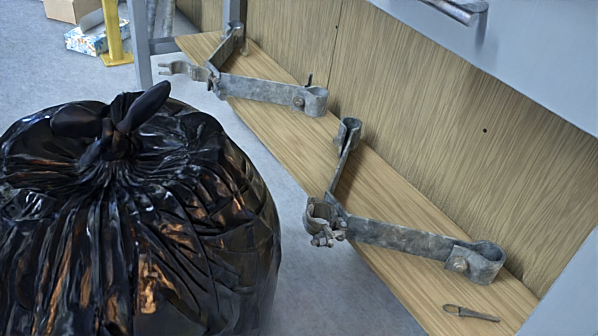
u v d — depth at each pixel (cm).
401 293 82.0
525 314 82.1
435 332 76.9
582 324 40.5
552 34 36.2
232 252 52.7
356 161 109.8
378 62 109.6
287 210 122.3
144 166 53.6
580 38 34.6
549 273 86.0
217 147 54.1
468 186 96.7
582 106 35.7
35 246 42.7
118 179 51.4
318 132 117.0
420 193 103.9
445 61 93.2
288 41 140.6
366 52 112.2
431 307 80.5
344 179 104.0
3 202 44.3
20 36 174.1
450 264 86.7
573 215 79.2
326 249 113.7
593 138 73.1
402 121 108.0
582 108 35.8
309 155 109.1
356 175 105.7
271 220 62.8
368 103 116.6
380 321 100.2
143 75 149.2
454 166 98.4
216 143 55.0
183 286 46.8
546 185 81.9
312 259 110.7
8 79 151.4
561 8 35.1
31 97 145.6
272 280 66.3
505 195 89.6
